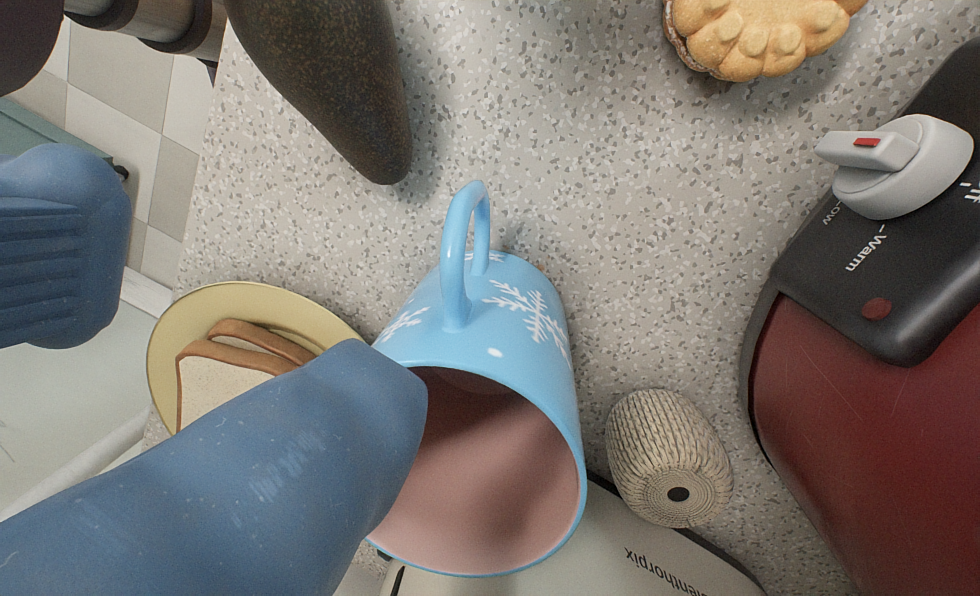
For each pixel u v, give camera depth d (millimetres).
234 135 232
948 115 133
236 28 154
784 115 187
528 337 151
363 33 156
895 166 122
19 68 353
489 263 208
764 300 195
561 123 203
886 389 125
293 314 250
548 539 147
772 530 273
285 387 56
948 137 119
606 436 242
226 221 253
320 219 243
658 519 212
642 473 203
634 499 210
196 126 1183
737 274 216
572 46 191
